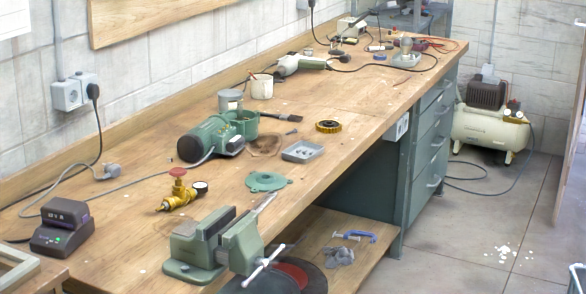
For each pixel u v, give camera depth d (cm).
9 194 180.1
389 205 320.5
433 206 371.9
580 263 318.0
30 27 181.9
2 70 176.8
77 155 202.7
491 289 299.3
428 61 315.2
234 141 208.6
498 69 438.4
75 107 197.9
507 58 433.1
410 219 321.3
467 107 423.3
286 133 228.9
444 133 351.9
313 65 290.4
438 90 321.8
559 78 421.2
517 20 421.5
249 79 280.3
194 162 208.3
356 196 327.2
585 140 464.1
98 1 201.9
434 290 298.9
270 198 185.5
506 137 413.3
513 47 428.8
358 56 319.8
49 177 193.4
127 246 163.1
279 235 307.8
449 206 372.0
